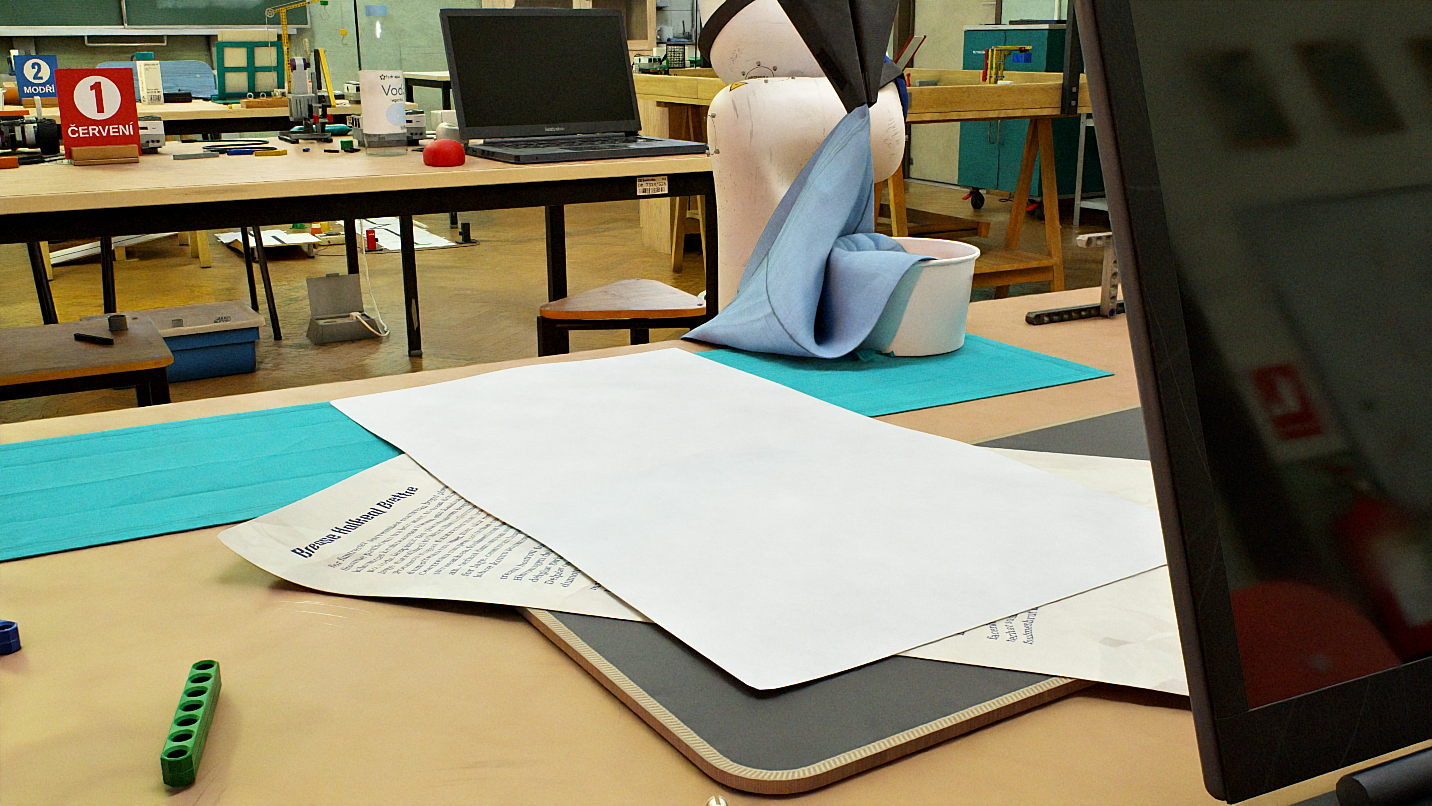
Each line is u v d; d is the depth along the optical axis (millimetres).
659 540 469
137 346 1942
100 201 1612
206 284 4954
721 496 513
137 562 468
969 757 338
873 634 395
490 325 4217
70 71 1896
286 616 424
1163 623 402
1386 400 307
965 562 448
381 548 477
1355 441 301
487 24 2098
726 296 1171
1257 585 285
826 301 763
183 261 5467
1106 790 323
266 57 3756
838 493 515
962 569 442
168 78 4189
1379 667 297
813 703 357
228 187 1678
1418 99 321
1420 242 316
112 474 559
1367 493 301
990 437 589
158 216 1679
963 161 6814
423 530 493
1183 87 291
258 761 339
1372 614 298
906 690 364
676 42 8172
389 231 6229
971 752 341
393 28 7946
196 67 4223
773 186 1121
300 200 1758
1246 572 284
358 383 707
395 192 1815
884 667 377
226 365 3603
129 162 1957
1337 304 303
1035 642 390
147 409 661
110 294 3834
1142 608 412
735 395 671
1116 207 282
